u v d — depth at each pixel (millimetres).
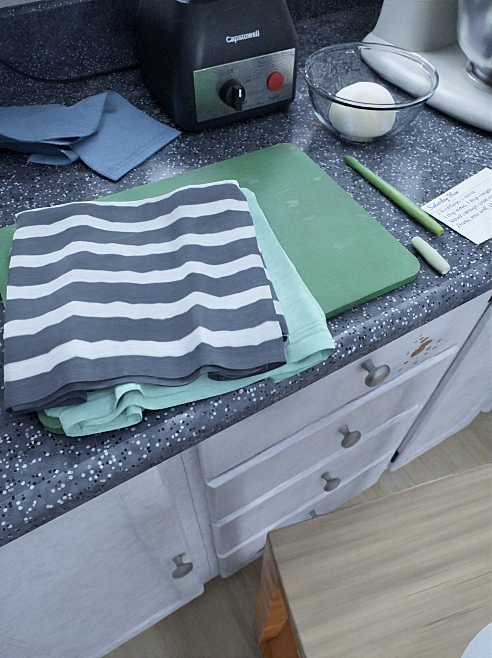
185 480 573
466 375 846
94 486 367
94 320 398
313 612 413
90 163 592
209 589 1132
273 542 447
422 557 440
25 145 603
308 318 414
